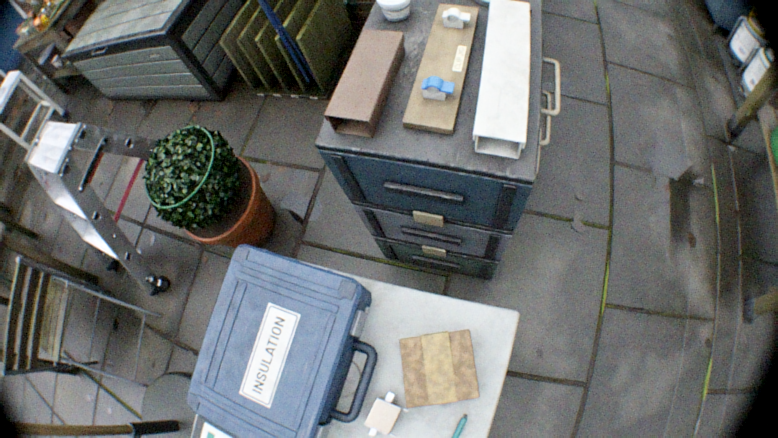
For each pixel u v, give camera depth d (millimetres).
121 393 1410
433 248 1111
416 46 756
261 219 1424
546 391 1144
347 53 1880
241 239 1387
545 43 1700
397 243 1195
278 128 1782
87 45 1614
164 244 1667
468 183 679
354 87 668
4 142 2738
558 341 1205
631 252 1256
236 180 1224
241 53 1705
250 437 507
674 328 1098
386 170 726
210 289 1532
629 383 1073
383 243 1227
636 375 1077
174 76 1756
